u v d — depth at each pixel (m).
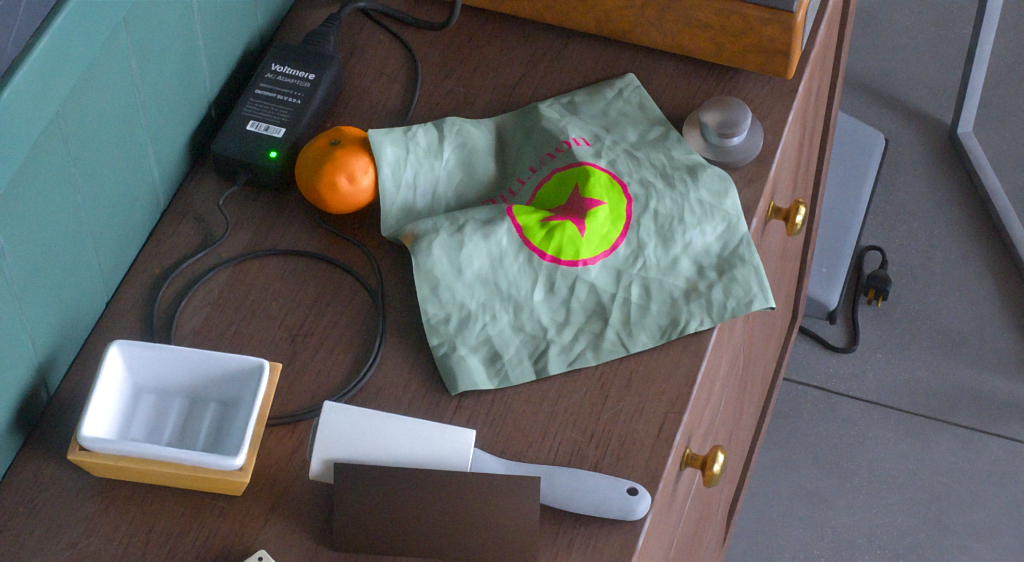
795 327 2.295
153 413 1.287
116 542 1.249
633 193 1.394
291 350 1.351
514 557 1.233
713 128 1.446
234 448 1.246
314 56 1.495
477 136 1.456
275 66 1.488
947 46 2.785
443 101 1.509
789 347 2.282
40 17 1.179
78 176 1.286
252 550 1.244
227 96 1.503
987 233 2.550
